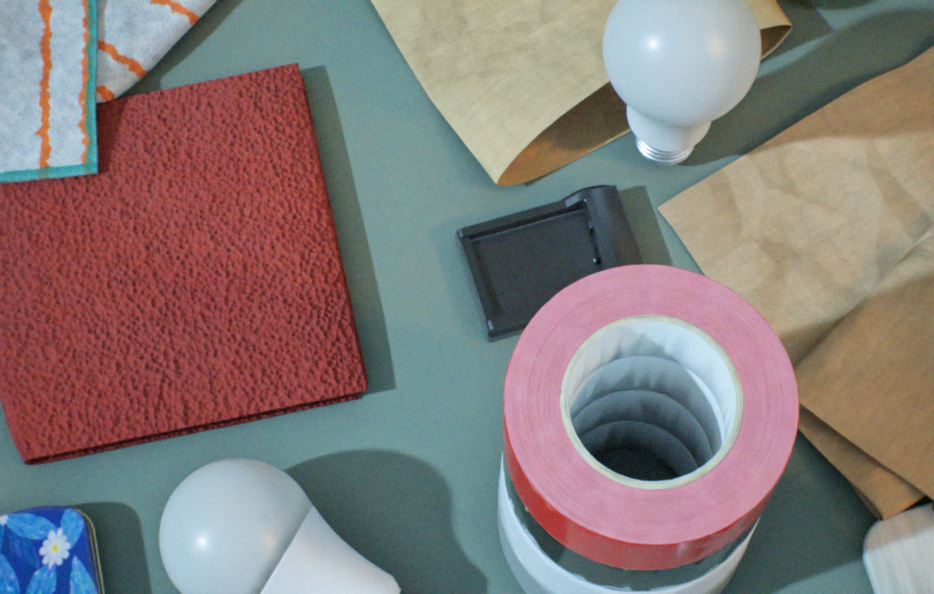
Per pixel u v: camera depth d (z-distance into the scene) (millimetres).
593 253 852
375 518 819
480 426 833
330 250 847
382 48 893
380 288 854
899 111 875
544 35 871
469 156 875
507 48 879
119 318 836
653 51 765
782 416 683
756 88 886
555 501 673
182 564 763
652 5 768
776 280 852
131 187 857
